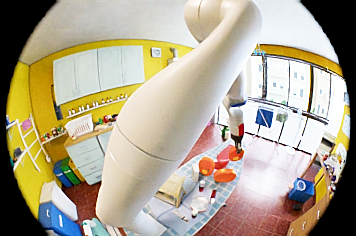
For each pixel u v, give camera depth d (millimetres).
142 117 78
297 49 829
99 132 1211
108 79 1352
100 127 1277
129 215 118
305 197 394
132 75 1607
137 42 1695
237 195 1099
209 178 567
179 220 339
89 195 1039
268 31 872
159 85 74
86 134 1161
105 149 1329
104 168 103
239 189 1183
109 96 1694
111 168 92
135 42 1668
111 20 749
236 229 638
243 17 52
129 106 86
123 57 1393
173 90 73
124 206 104
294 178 892
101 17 590
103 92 1592
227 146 836
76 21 387
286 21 361
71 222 370
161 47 2093
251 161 1651
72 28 452
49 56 550
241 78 217
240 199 1024
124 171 86
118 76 1450
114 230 246
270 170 1305
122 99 1810
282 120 1528
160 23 1184
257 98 2166
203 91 76
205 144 2393
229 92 274
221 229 698
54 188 479
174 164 98
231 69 79
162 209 397
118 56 1330
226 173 487
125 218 118
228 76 82
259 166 1480
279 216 509
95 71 1162
